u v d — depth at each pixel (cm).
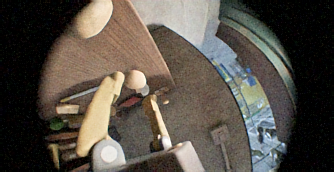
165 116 33.8
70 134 43.5
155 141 7.3
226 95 25.9
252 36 23.1
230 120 23.9
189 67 33.3
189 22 48.4
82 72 6.4
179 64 35.3
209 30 60.7
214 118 26.6
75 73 5.5
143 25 5.2
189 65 33.4
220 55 131.9
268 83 32.5
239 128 21.6
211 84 28.9
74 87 7.2
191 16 40.3
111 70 10.0
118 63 9.5
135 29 5.4
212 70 29.3
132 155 37.3
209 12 33.1
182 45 36.6
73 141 44.6
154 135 8.5
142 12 28.9
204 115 28.3
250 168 13.3
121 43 6.4
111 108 22.1
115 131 29.0
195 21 47.0
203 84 30.1
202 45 92.4
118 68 10.5
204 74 30.4
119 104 23.6
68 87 6.1
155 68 15.2
